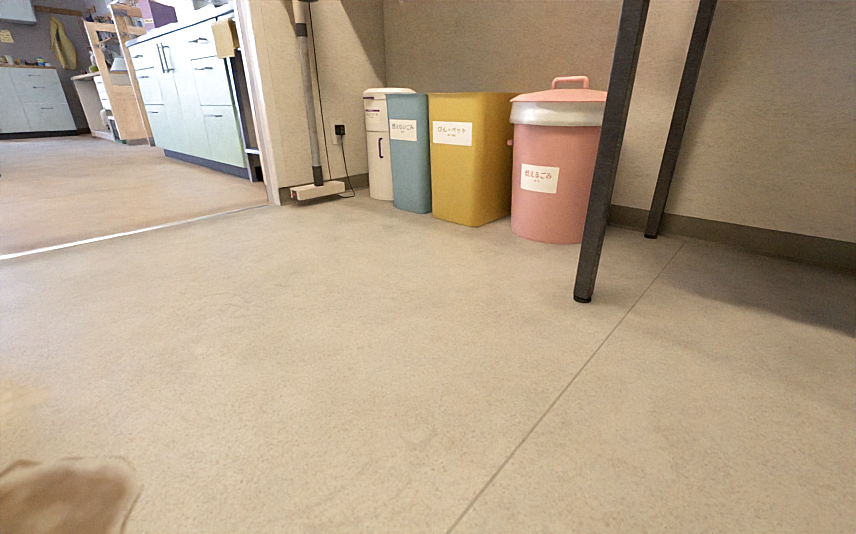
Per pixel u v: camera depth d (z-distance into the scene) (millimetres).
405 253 1186
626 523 429
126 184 2184
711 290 949
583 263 861
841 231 1039
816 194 1050
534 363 689
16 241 1301
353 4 1731
